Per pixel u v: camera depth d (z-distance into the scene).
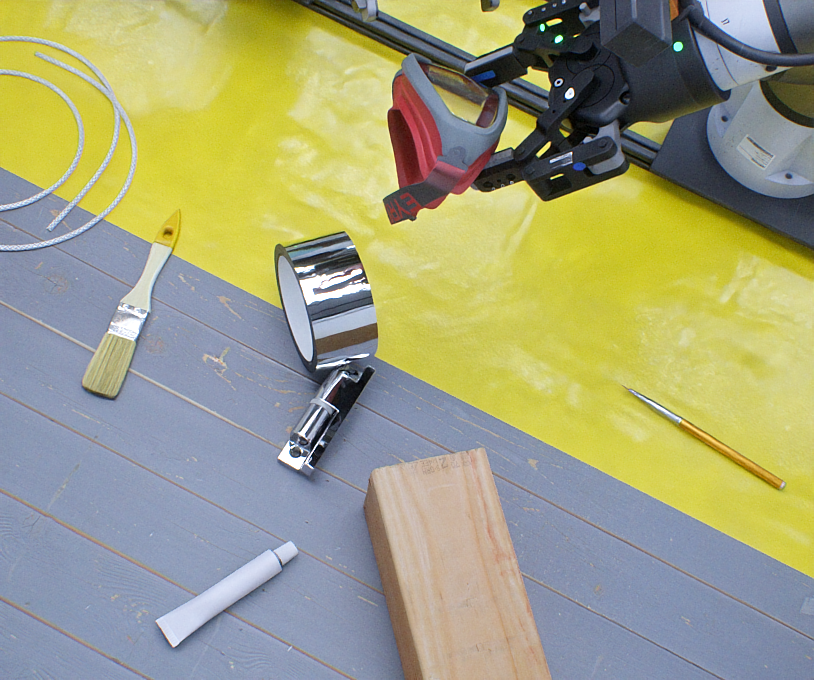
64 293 1.070
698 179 1.167
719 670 0.998
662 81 0.750
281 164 1.152
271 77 1.192
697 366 1.113
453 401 1.070
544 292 1.127
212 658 0.955
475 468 0.949
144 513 0.997
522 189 1.171
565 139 0.793
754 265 1.166
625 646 0.997
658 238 1.166
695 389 1.103
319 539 1.004
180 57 1.189
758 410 1.102
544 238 1.151
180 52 1.192
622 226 1.167
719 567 1.034
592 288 1.135
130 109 1.158
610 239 1.159
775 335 1.136
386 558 0.945
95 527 0.987
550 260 1.142
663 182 1.194
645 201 1.182
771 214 1.160
